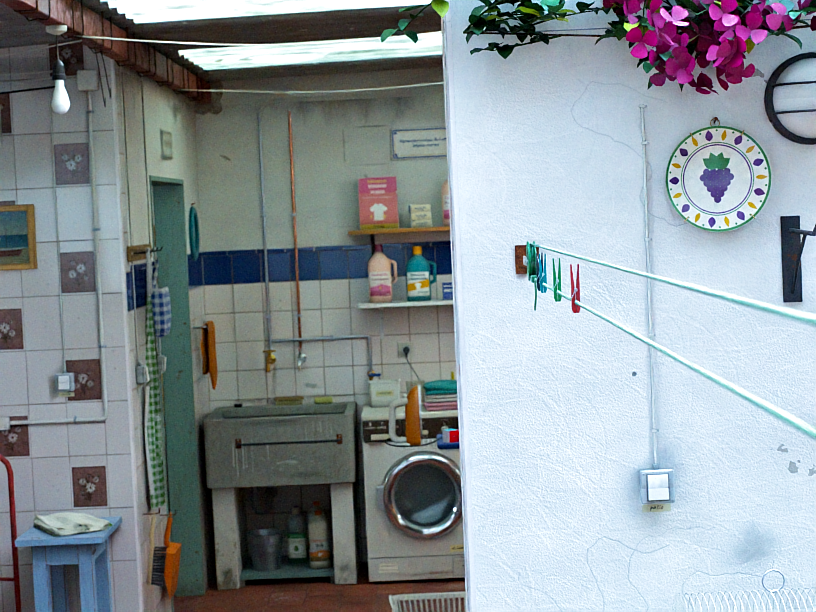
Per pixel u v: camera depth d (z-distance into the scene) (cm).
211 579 910.7
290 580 902.8
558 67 367.2
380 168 930.6
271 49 781.4
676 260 369.3
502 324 370.2
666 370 370.6
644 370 370.6
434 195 931.2
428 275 918.4
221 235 932.9
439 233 932.3
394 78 928.0
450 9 366.5
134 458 685.8
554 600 373.3
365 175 930.8
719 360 370.4
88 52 677.4
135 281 707.7
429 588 868.8
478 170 368.5
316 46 781.3
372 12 657.7
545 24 366.8
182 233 865.7
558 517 372.3
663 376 370.6
